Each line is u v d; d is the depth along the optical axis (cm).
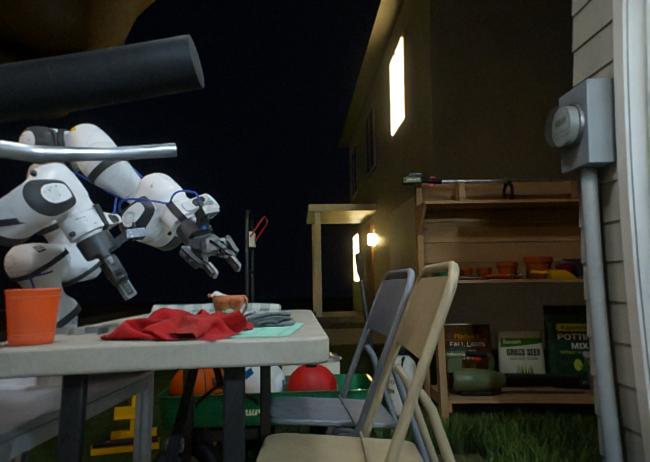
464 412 380.9
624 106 216.4
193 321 108.7
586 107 225.1
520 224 400.3
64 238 170.2
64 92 33.1
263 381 215.4
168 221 144.1
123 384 163.4
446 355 352.8
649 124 214.2
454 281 118.8
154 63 32.9
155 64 32.9
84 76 32.9
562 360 380.4
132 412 314.1
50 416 126.3
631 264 212.5
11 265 157.9
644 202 212.8
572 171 239.3
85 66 32.9
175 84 33.6
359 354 210.1
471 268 383.7
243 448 106.2
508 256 397.8
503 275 351.5
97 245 134.9
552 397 349.6
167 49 33.0
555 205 390.7
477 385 349.6
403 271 182.3
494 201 371.5
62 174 134.8
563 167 242.7
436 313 118.0
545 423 325.7
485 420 326.0
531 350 382.2
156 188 147.4
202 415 235.9
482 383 349.9
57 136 161.5
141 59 32.9
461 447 289.6
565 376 356.9
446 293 117.9
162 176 150.2
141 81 33.2
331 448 141.6
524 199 372.6
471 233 398.1
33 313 107.3
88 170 156.6
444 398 339.5
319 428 275.0
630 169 214.2
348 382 208.8
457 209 399.2
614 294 226.4
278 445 141.8
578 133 227.8
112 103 34.4
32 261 158.4
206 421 235.9
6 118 34.1
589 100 224.8
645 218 212.3
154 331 106.5
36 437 121.8
